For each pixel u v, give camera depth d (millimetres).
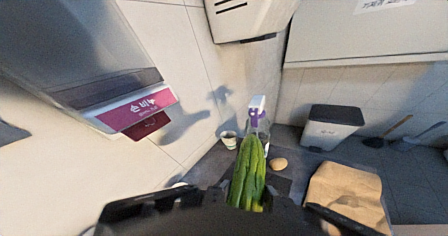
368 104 992
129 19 177
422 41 606
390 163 966
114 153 215
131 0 173
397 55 680
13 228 151
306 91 1122
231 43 384
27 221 158
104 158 205
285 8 290
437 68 707
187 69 283
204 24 282
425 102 839
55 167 163
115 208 56
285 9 294
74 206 193
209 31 300
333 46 753
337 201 267
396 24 600
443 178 832
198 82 322
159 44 219
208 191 79
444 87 751
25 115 134
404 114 941
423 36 594
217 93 406
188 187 96
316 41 769
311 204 84
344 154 1088
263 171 140
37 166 151
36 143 145
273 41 676
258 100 239
